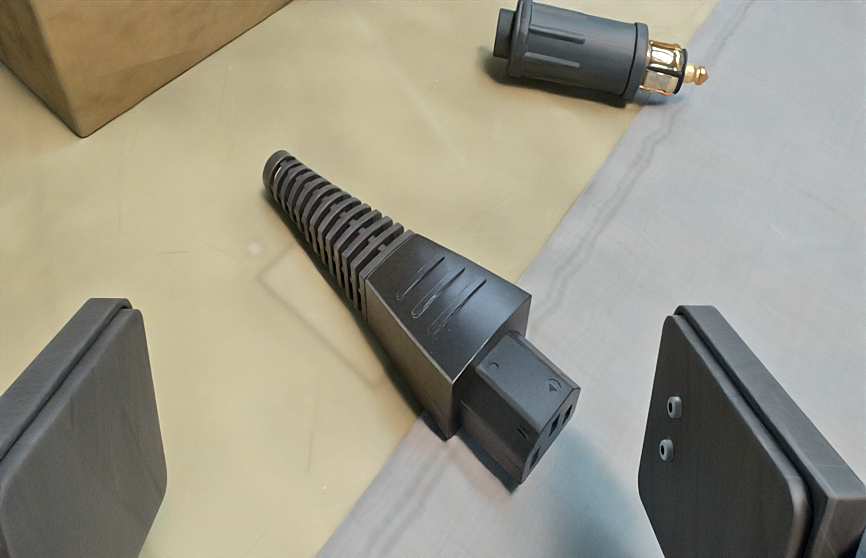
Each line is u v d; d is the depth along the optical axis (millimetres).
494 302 125
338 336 143
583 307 150
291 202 152
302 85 191
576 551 118
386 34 208
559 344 143
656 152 182
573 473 127
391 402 135
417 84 195
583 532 120
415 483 124
